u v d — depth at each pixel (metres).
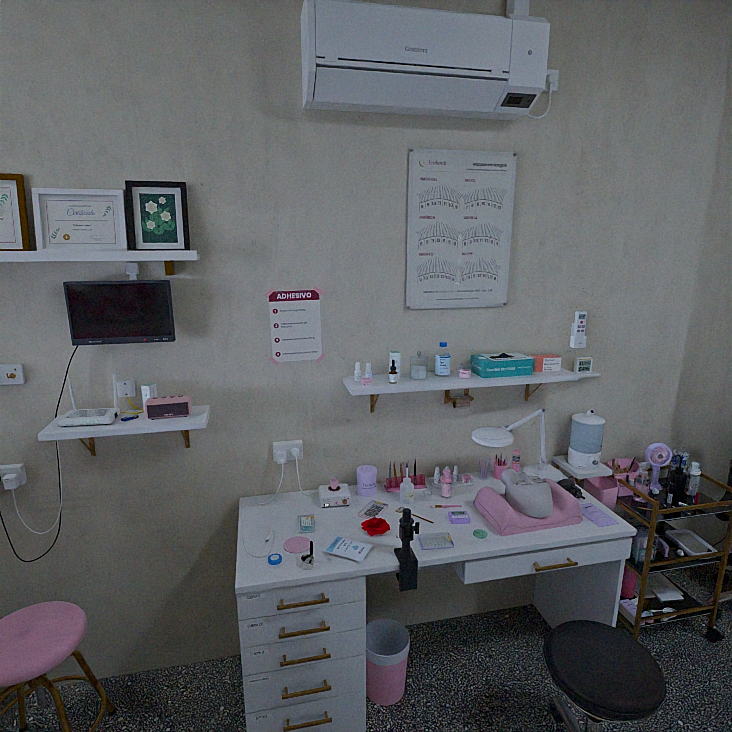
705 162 2.098
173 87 1.608
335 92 1.595
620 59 1.911
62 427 1.648
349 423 2.024
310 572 1.541
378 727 1.844
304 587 1.540
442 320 2.006
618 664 1.496
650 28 1.908
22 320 1.672
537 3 1.795
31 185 1.586
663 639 2.252
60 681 2.014
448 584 2.329
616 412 2.306
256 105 1.673
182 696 1.969
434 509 1.903
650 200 2.084
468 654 2.170
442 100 1.677
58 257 1.574
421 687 2.009
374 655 1.865
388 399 2.037
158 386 1.822
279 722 1.642
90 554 1.916
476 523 1.809
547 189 1.972
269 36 1.633
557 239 2.033
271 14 1.619
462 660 2.139
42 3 1.482
